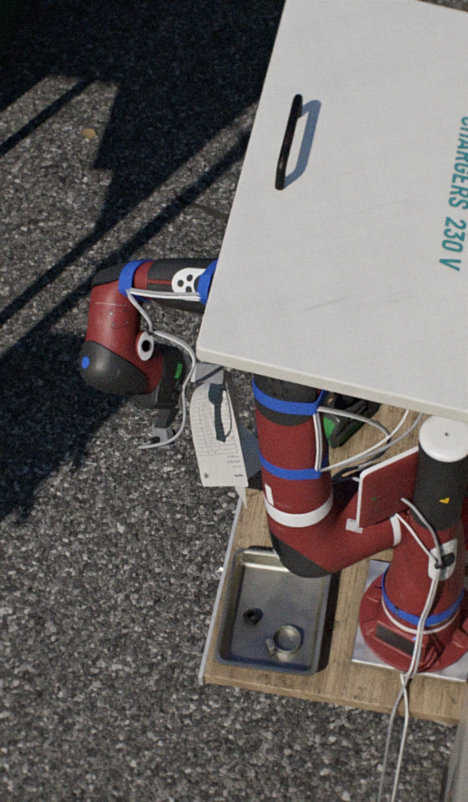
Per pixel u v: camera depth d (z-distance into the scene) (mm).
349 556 2469
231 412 2694
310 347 2022
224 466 2814
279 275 2078
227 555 2859
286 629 2771
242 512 2910
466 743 2320
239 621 2782
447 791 2663
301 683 2716
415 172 2207
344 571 2837
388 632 2694
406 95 2286
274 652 2735
